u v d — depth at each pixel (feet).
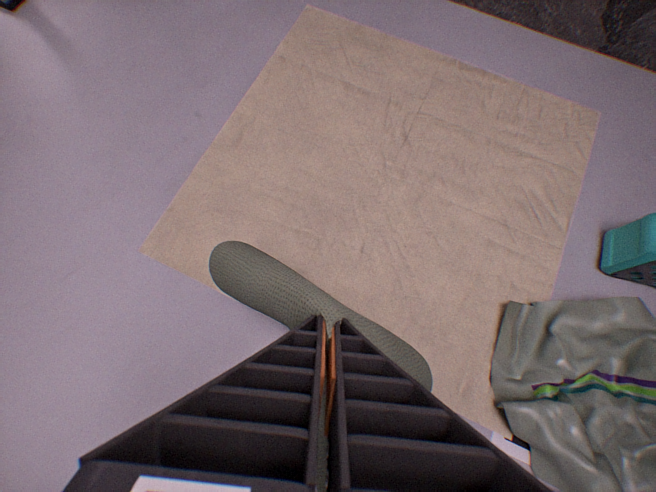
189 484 0.178
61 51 1.439
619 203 1.255
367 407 0.254
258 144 1.305
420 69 1.437
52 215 1.199
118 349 1.060
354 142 1.316
